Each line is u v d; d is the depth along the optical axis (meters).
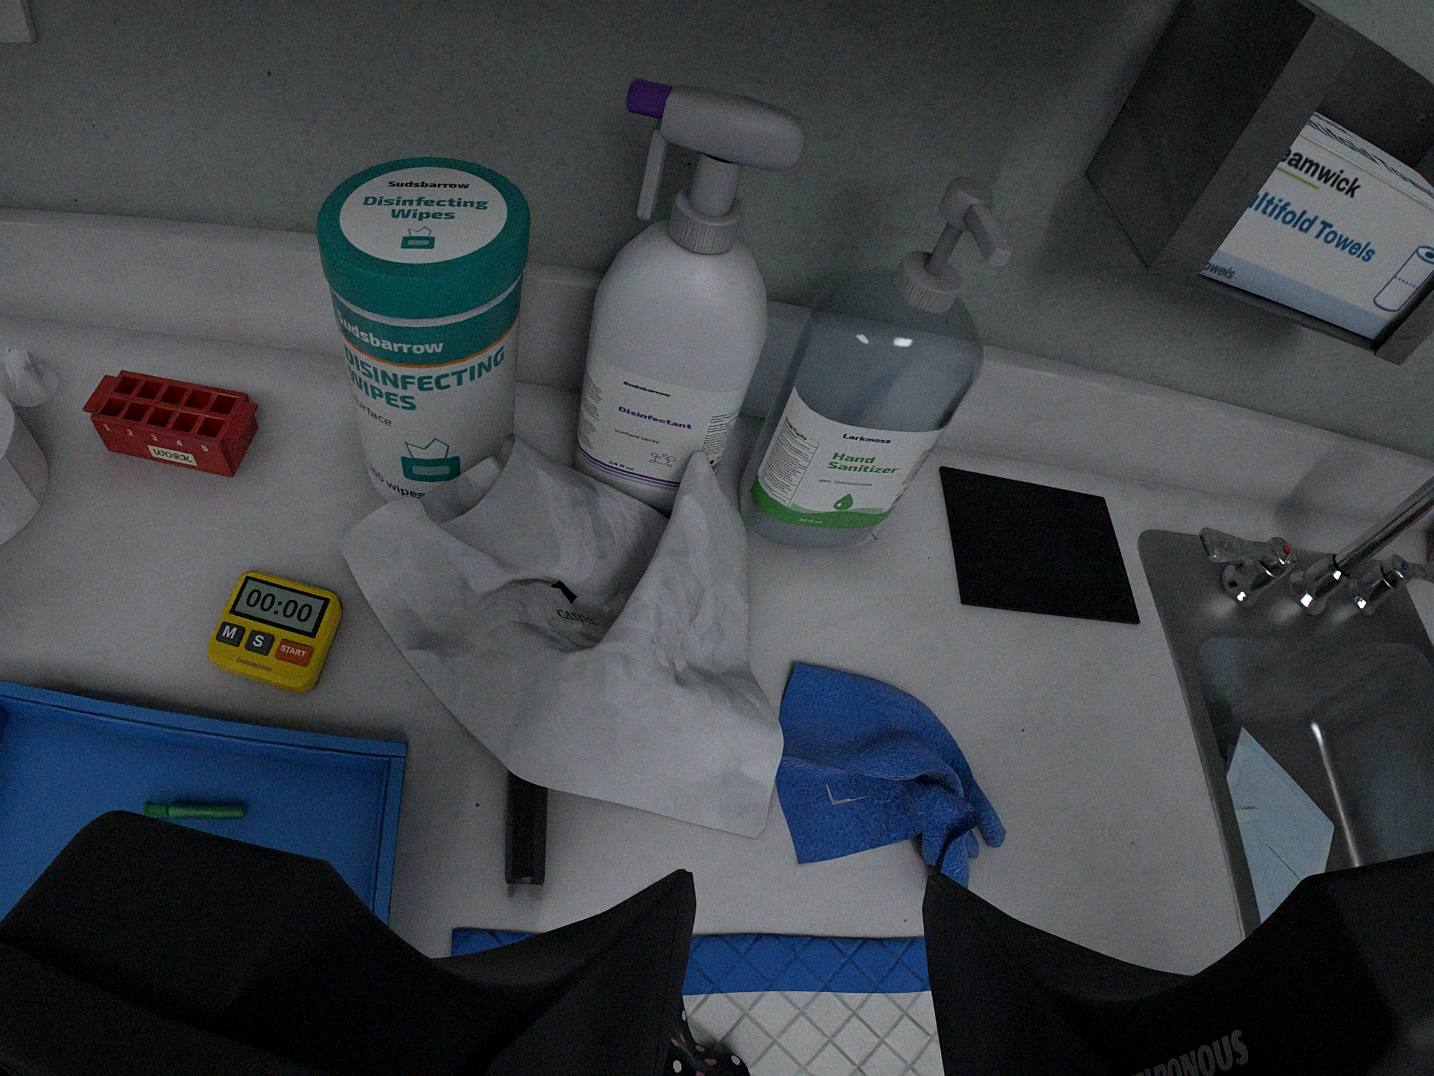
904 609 0.516
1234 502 0.677
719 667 0.442
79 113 0.390
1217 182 0.333
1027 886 0.409
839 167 0.454
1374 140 0.398
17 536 0.389
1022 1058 0.066
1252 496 0.681
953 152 0.443
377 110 0.416
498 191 0.376
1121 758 0.476
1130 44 0.377
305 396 0.512
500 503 0.403
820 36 0.388
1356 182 0.333
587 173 0.458
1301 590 0.606
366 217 0.343
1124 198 0.405
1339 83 0.372
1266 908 0.564
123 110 0.394
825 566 0.524
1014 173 0.452
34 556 0.386
